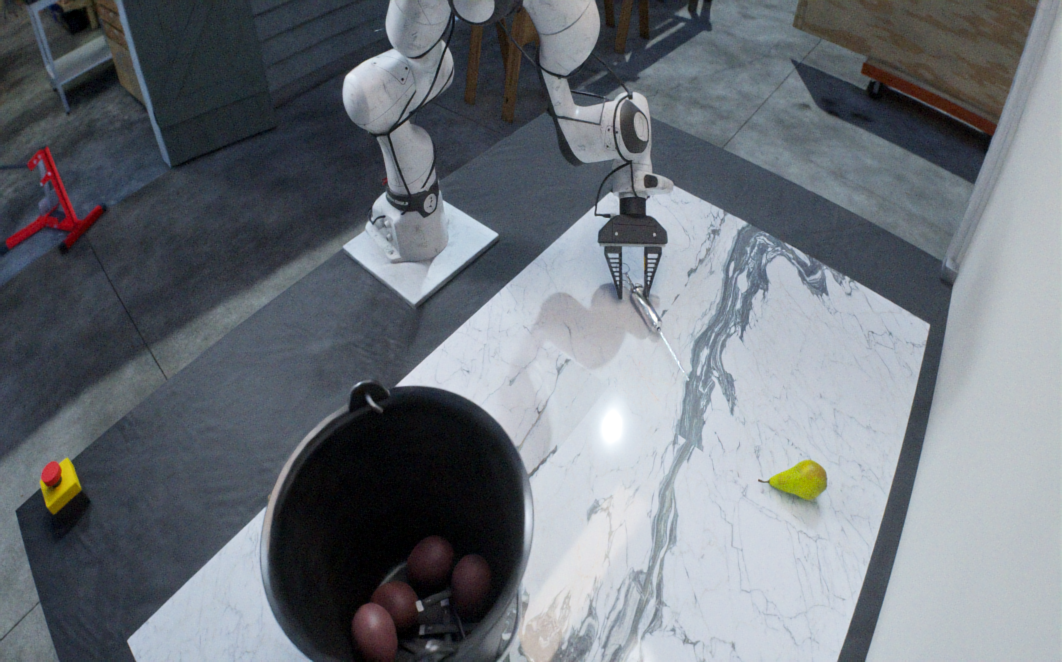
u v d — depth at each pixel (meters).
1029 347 0.568
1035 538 0.381
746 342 1.134
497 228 1.377
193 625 0.741
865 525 0.862
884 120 3.676
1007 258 0.812
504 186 1.500
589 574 0.822
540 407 1.024
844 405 1.027
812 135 3.437
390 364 1.090
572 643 0.756
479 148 3.205
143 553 0.809
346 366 1.084
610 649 0.750
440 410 0.693
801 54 4.410
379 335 1.140
